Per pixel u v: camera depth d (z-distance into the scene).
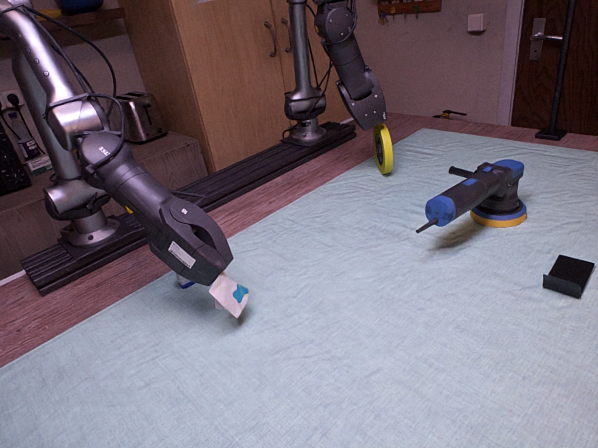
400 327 0.624
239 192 1.097
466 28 1.767
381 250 0.800
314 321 0.662
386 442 0.477
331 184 1.083
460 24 1.778
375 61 2.185
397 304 0.667
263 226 0.946
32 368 0.663
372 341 0.609
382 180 1.059
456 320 0.620
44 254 0.900
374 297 0.689
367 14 2.098
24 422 0.575
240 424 0.524
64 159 0.809
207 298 0.751
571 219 0.797
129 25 1.949
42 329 0.746
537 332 0.580
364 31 2.156
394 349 0.591
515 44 1.656
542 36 1.530
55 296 0.829
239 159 1.996
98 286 0.837
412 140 1.264
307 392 0.550
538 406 0.488
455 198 0.710
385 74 2.174
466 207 0.720
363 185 1.051
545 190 0.902
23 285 0.882
